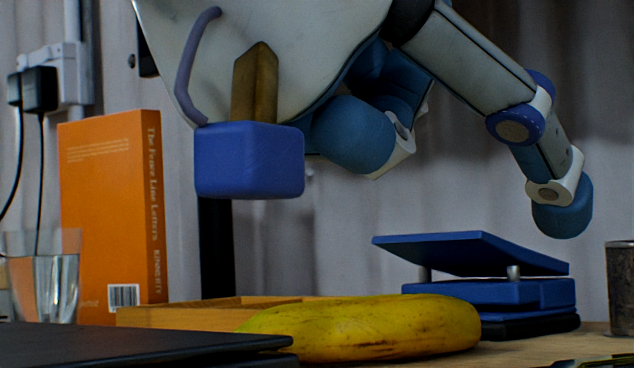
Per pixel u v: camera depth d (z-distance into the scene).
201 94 0.312
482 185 0.916
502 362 0.560
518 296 0.682
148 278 0.948
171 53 0.311
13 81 1.373
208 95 0.310
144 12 0.309
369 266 1.008
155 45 0.317
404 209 0.976
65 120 1.424
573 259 0.845
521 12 0.874
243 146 0.244
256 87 0.273
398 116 0.335
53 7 1.434
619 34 0.815
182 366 0.493
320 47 0.293
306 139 0.336
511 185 0.873
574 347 0.615
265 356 0.522
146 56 0.961
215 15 0.286
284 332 0.568
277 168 0.252
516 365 0.544
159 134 0.969
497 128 0.324
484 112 0.320
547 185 0.342
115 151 0.978
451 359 0.585
